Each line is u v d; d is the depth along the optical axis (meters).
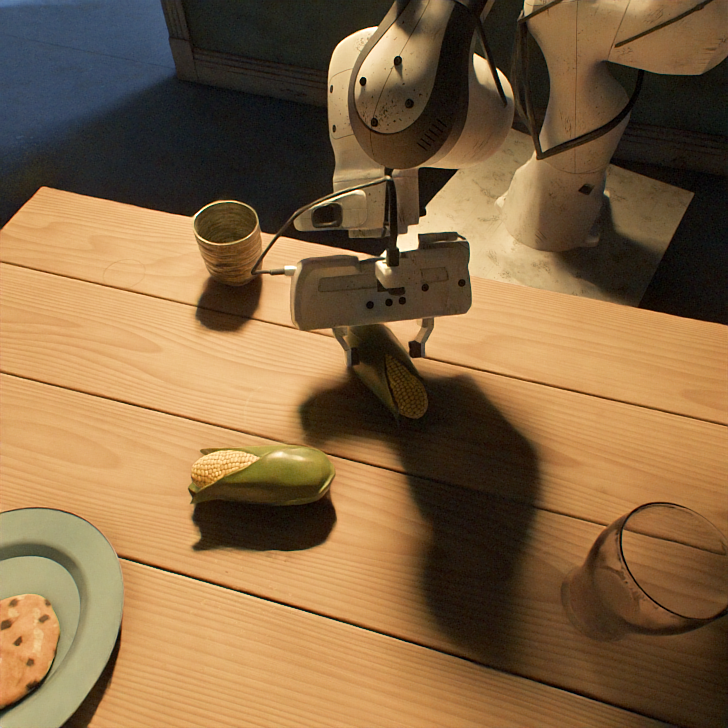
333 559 0.530
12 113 2.222
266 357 0.665
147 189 1.983
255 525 0.548
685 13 0.615
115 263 0.748
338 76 0.516
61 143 2.121
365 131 0.425
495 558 0.535
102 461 0.583
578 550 0.541
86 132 2.166
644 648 0.494
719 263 1.830
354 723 0.457
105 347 0.668
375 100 0.407
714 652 0.494
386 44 0.400
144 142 2.141
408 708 0.464
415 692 0.470
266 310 0.707
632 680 0.480
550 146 0.803
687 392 0.650
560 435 0.614
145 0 2.810
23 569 0.516
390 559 0.532
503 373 0.660
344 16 2.033
